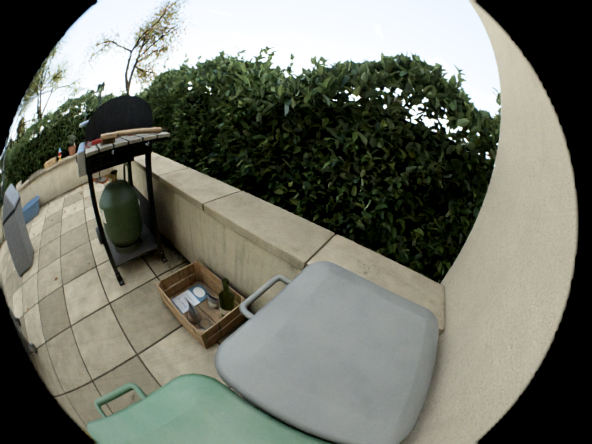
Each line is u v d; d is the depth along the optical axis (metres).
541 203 0.118
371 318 0.394
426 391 0.217
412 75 0.542
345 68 0.833
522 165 0.210
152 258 1.240
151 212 1.072
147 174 0.952
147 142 0.677
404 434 0.135
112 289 0.897
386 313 0.408
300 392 0.242
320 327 0.365
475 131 0.475
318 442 0.159
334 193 1.165
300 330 0.354
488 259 0.362
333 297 0.440
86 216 1.403
